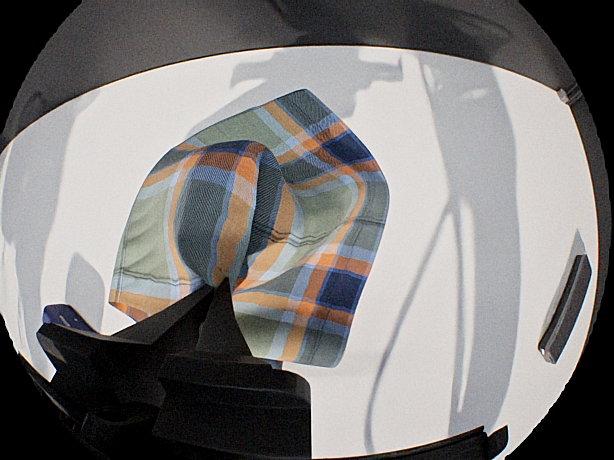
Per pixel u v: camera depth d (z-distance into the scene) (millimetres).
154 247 157
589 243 224
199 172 136
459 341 213
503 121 243
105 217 227
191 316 91
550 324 207
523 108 247
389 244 225
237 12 195
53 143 240
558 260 222
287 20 213
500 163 236
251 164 129
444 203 230
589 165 235
